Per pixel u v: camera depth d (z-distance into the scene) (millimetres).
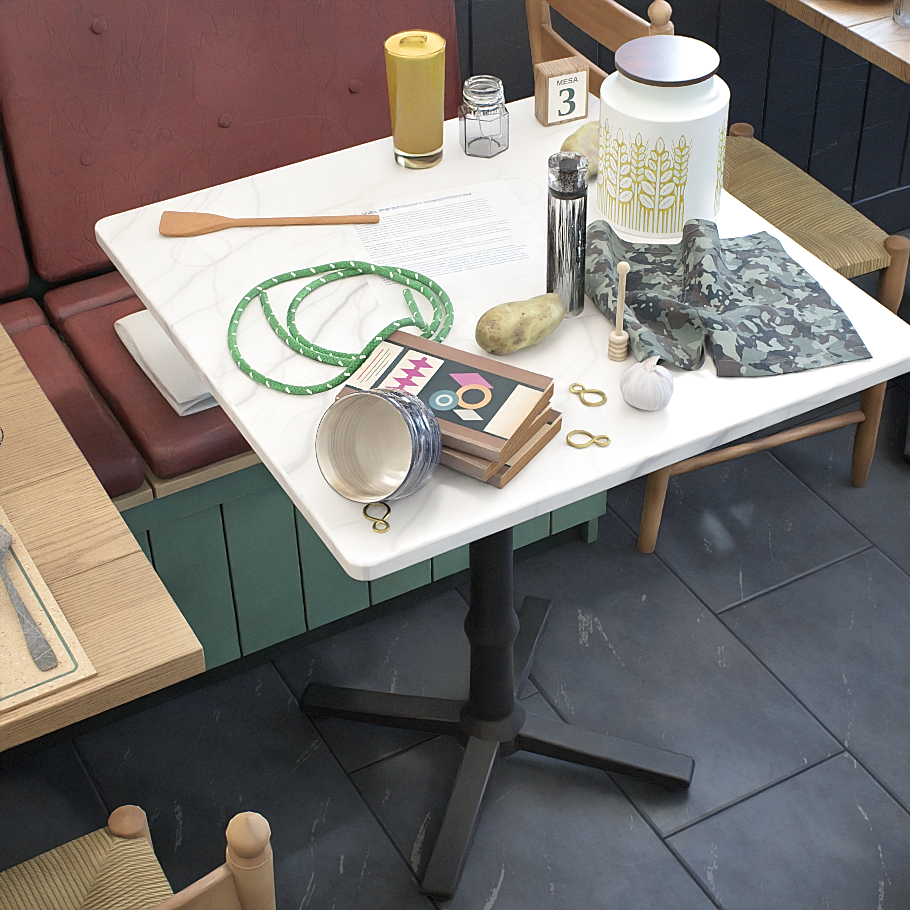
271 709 2369
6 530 1506
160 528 2148
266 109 2372
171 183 2352
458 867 2104
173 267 1867
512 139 2077
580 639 2463
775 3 2427
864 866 2140
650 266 1840
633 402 1636
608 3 2130
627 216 1887
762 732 2318
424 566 2432
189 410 2127
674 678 2399
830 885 2118
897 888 2112
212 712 2367
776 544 2613
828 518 2658
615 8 2121
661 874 2137
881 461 2764
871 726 2321
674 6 2732
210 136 2349
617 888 2122
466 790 2183
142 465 2078
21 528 1533
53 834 2205
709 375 1692
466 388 1597
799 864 2144
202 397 2124
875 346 1725
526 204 1956
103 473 2045
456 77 2501
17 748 2289
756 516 2665
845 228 2478
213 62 2302
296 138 2415
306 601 2352
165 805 2240
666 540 2626
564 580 2561
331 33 2368
